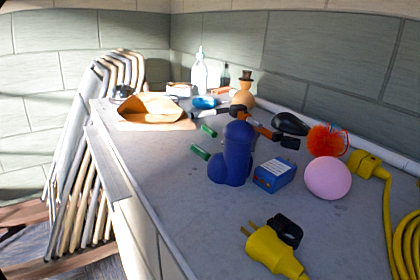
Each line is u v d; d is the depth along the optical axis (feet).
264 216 0.872
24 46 2.872
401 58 1.416
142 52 4.021
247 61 2.694
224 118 1.858
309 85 2.091
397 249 0.669
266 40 2.391
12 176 3.445
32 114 3.317
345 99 1.836
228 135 0.921
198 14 3.314
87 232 2.928
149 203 0.884
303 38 2.029
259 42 2.477
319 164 0.964
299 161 1.298
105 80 2.387
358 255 0.716
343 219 0.880
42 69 3.160
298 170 1.206
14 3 2.505
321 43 1.897
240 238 0.766
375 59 1.567
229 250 0.718
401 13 1.329
